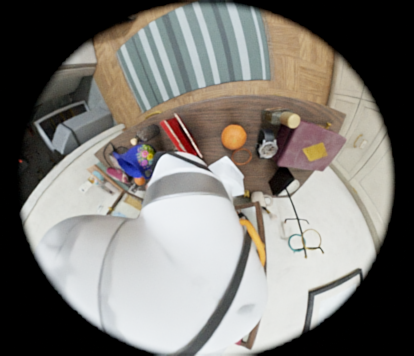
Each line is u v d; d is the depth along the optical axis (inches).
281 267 8.25
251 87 18.80
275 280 7.15
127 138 10.77
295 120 3.52
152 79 18.92
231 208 2.00
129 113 29.87
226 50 10.69
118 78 15.80
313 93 11.89
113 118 31.26
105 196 29.67
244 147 9.55
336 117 3.16
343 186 11.76
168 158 3.26
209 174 2.48
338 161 13.33
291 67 9.14
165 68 16.10
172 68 16.29
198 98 24.79
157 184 2.00
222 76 17.76
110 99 22.68
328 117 3.72
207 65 15.38
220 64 14.69
